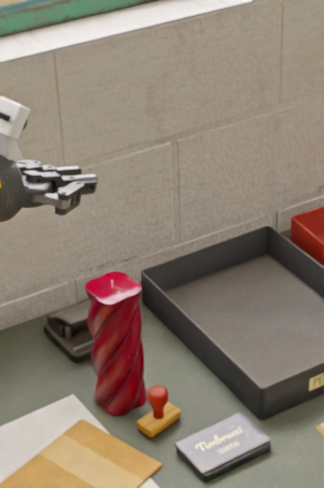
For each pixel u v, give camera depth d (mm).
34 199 1159
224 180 1829
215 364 1588
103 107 1636
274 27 1730
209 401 1556
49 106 1587
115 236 1765
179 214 1815
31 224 1669
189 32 1651
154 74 1655
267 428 1505
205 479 1417
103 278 1475
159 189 1766
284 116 1829
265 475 1429
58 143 1628
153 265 1838
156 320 1723
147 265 1831
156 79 1661
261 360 1624
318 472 1431
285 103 1819
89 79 1600
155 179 1751
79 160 1660
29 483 1424
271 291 1773
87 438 1492
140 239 1796
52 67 1562
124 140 1685
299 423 1512
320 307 1732
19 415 1544
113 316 1448
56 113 1601
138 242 1797
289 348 1646
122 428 1514
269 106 1803
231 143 1798
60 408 1552
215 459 1433
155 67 1650
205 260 1794
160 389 1478
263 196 1893
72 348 1644
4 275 1689
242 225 1899
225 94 1743
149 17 1634
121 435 1502
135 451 1468
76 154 1652
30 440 1499
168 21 1625
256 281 1798
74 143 1640
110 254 1778
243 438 1465
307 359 1623
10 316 1733
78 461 1455
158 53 1641
